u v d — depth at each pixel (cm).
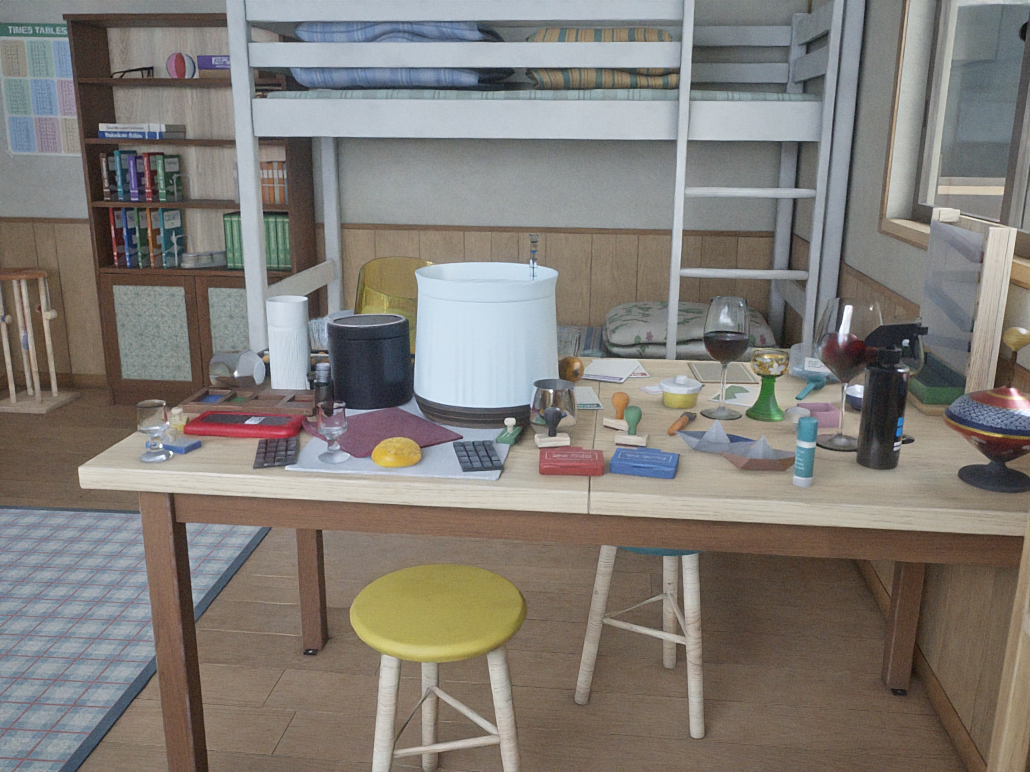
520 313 155.0
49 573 266.9
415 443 142.6
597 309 423.3
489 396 156.2
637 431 159.9
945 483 137.2
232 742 194.8
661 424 163.9
